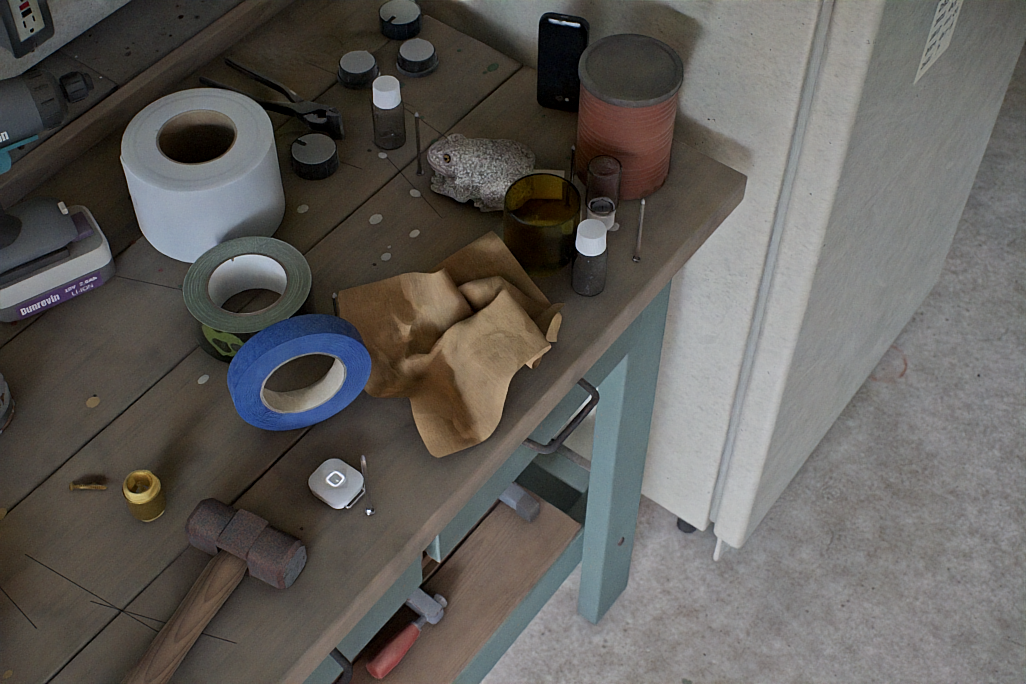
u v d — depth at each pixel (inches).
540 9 64.34
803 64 56.60
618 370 65.29
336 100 62.20
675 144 60.68
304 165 58.25
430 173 59.29
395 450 50.14
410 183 58.87
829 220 61.95
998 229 106.92
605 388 67.00
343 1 66.80
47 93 48.23
